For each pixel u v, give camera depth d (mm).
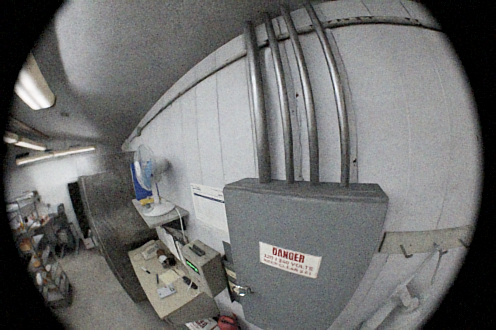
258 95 336
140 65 477
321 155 307
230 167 494
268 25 275
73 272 840
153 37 336
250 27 309
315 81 282
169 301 621
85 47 212
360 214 174
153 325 752
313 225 230
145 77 582
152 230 1434
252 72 331
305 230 241
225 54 435
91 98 616
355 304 233
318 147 283
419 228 140
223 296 739
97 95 609
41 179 1000
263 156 354
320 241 222
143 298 1095
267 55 342
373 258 223
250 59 326
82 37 156
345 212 191
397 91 160
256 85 333
